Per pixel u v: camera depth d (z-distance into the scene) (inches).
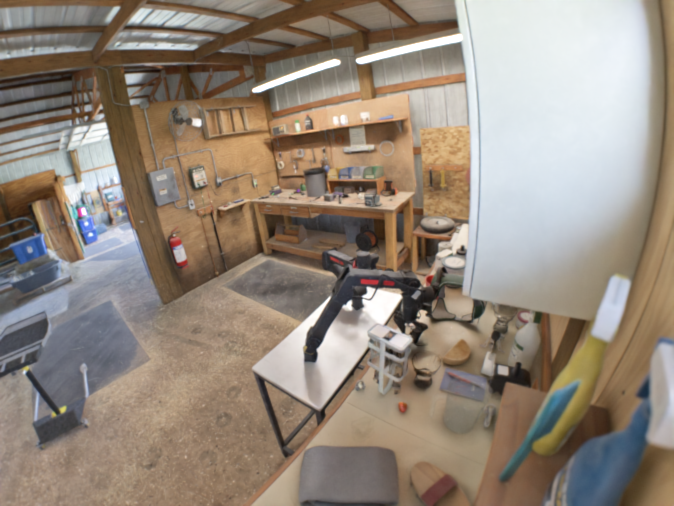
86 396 69.93
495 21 12.56
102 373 84.04
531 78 12.47
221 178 145.49
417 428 25.99
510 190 15.70
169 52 113.06
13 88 159.19
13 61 68.74
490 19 12.71
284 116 162.96
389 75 111.53
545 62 11.53
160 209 122.53
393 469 21.29
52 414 61.30
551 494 6.91
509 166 15.28
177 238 124.48
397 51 77.76
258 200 154.76
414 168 119.52
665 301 7.19
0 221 247.00
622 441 4.65
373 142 121.99
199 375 81.13
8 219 251.00
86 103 238.40
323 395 35.13
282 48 145.23
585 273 13.14
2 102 167.55
